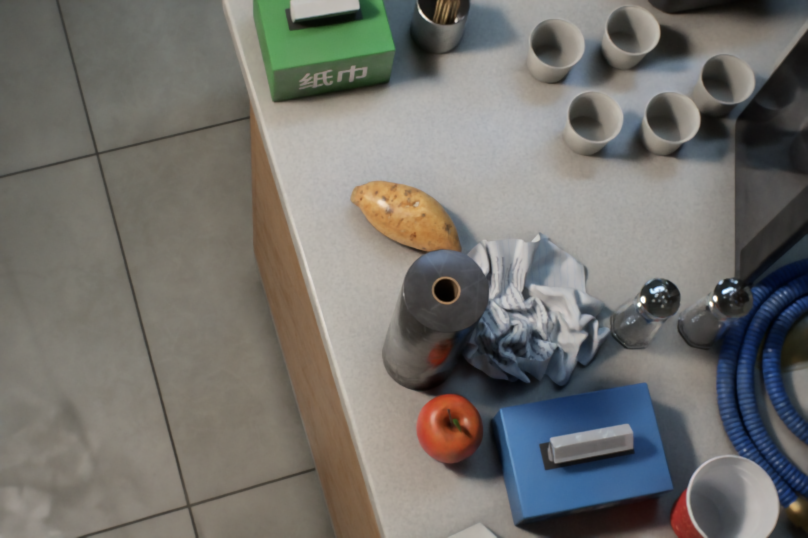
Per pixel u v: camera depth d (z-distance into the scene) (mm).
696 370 1282
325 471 1830
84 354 2096
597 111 1341
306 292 1494
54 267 2135
